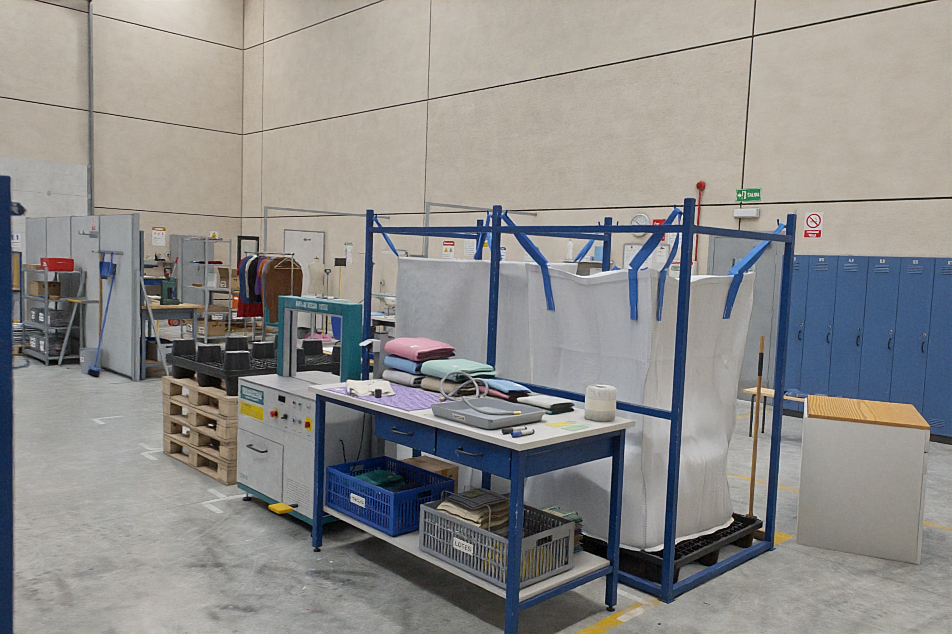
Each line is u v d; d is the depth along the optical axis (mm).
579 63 11116
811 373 8325
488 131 12499
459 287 4827
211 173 18115
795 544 4542
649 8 10248
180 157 17583
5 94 15142
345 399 3830
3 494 1861
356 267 15295
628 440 3999
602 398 3431
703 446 4184
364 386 4009
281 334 4959
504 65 12199
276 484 4570
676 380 3611
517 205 12076
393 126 14306
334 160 15753
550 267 4552
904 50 8049
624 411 4073
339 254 15718
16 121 15305
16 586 3608
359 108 15070
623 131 10595
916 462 4283
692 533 4159
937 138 7850
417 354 4137
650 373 3952
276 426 4557
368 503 3931
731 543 4495
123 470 5512
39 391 8330
